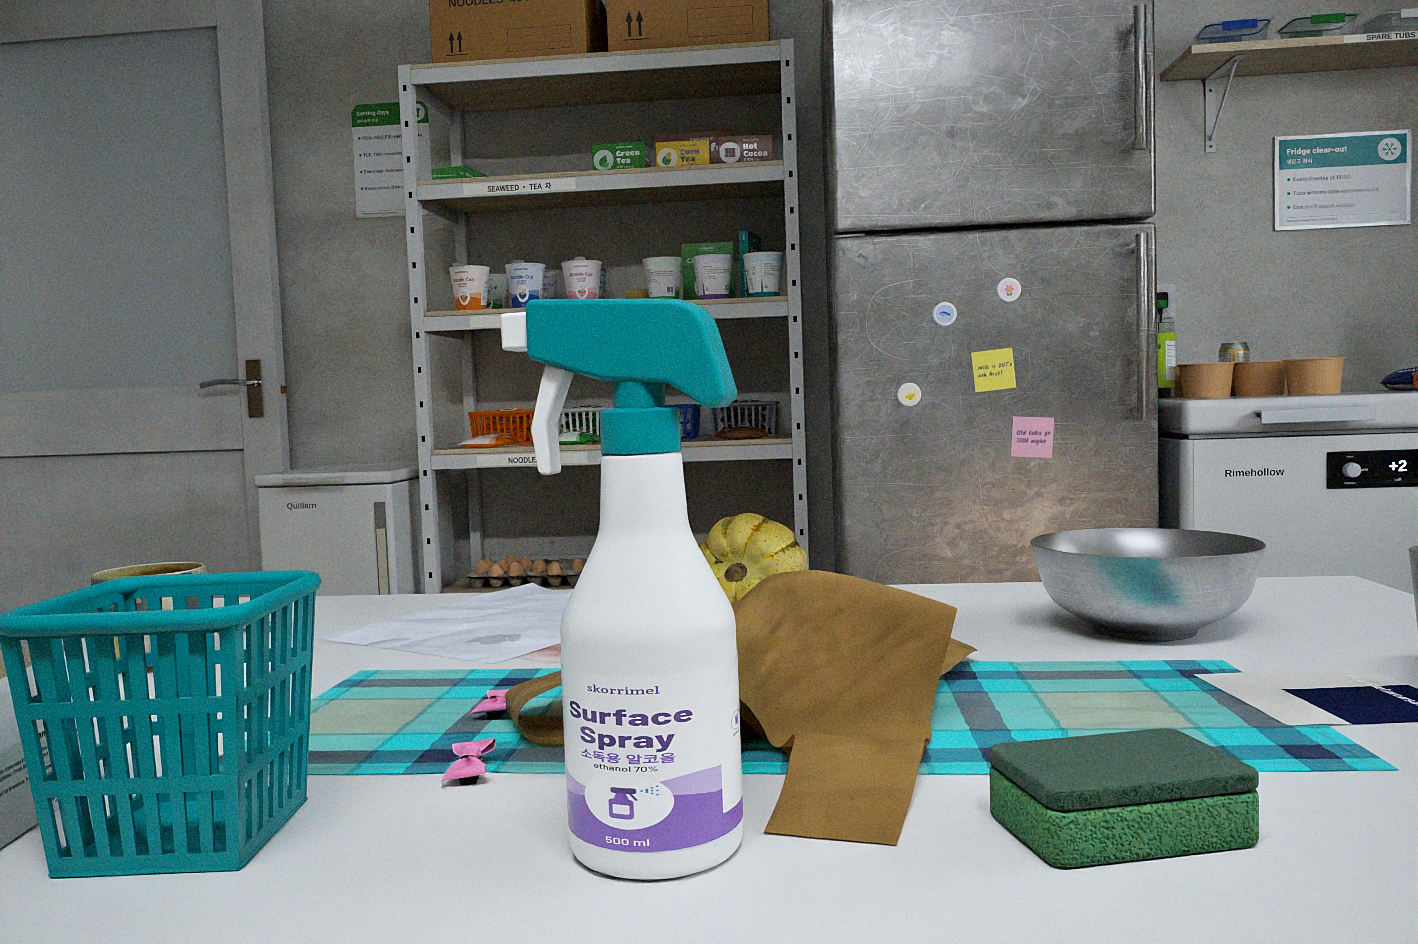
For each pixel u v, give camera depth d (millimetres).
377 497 2422
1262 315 2675
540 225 2824
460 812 514
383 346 2885
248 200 2746
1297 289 2663
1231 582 767
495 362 2860
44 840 453
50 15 2771
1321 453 2009
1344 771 526
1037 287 2023
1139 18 1917
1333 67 2590
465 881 438
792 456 2421
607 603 430
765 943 380
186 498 2835
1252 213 2661
